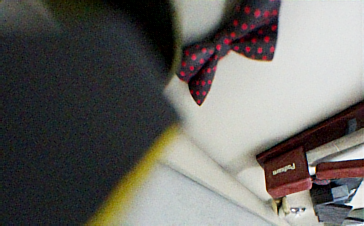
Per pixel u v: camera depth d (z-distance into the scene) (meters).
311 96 0.195
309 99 0.199
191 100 0.201
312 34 0.139
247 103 0.205
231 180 0.387
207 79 0.161
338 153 0.238
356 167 0.211
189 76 0.159
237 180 0.419
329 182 0.408
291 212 0.710
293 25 0.134
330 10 0.125
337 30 0.137
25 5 0.121
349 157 0.321
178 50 0.091
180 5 0.080
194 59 0.143
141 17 0.126
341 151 0.233
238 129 0.249
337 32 0.138
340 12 0.126
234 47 0.140
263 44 0.133
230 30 0.128
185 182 0.270
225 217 0.369
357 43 0.145
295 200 0.589
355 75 0.172
